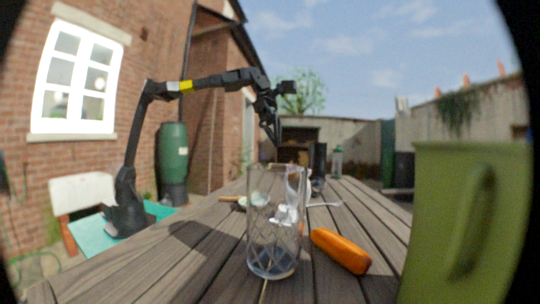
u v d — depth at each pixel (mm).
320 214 454
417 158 123
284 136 5589
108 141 1514
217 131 2895
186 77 2990
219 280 204
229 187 744
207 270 221
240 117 3686
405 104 2121
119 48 1425
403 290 111
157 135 2465
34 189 439
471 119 914
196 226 362
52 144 695
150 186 2329
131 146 399
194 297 164
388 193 953
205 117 2935
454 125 1331
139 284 156
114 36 1260
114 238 323
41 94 464
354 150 5058
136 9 1448
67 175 908
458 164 62
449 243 62
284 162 5605
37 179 490
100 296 102
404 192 916
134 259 206
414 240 115
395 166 2908
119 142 1699
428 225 96
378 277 180
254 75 453
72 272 100
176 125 2296
